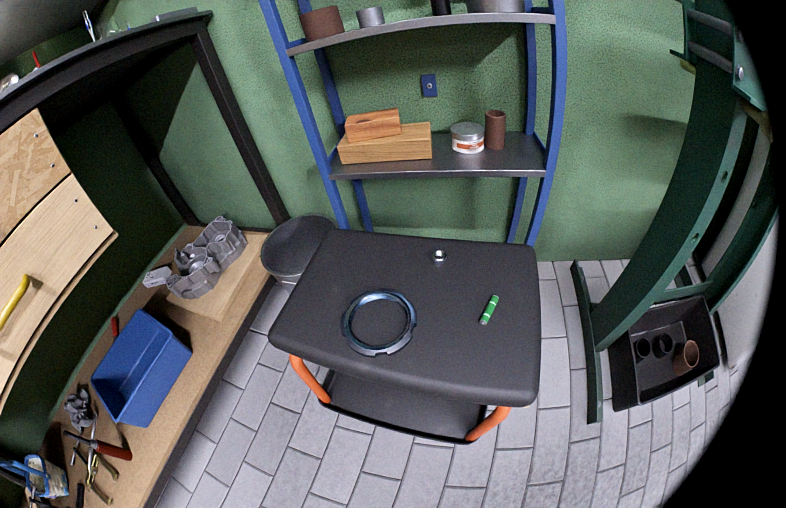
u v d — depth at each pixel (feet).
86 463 0.880
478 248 1.191
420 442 1.400
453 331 0.919
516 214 1.939
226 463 1.477
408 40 1.481
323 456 1.486
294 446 1.581
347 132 1.682
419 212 2.416
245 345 2.513
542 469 0.816
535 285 0.927
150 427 1.375
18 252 0.660
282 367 2.228
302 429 1.699
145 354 2.015
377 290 1.149
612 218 1.572
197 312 2.304
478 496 0.877
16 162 0.648
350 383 1.718
